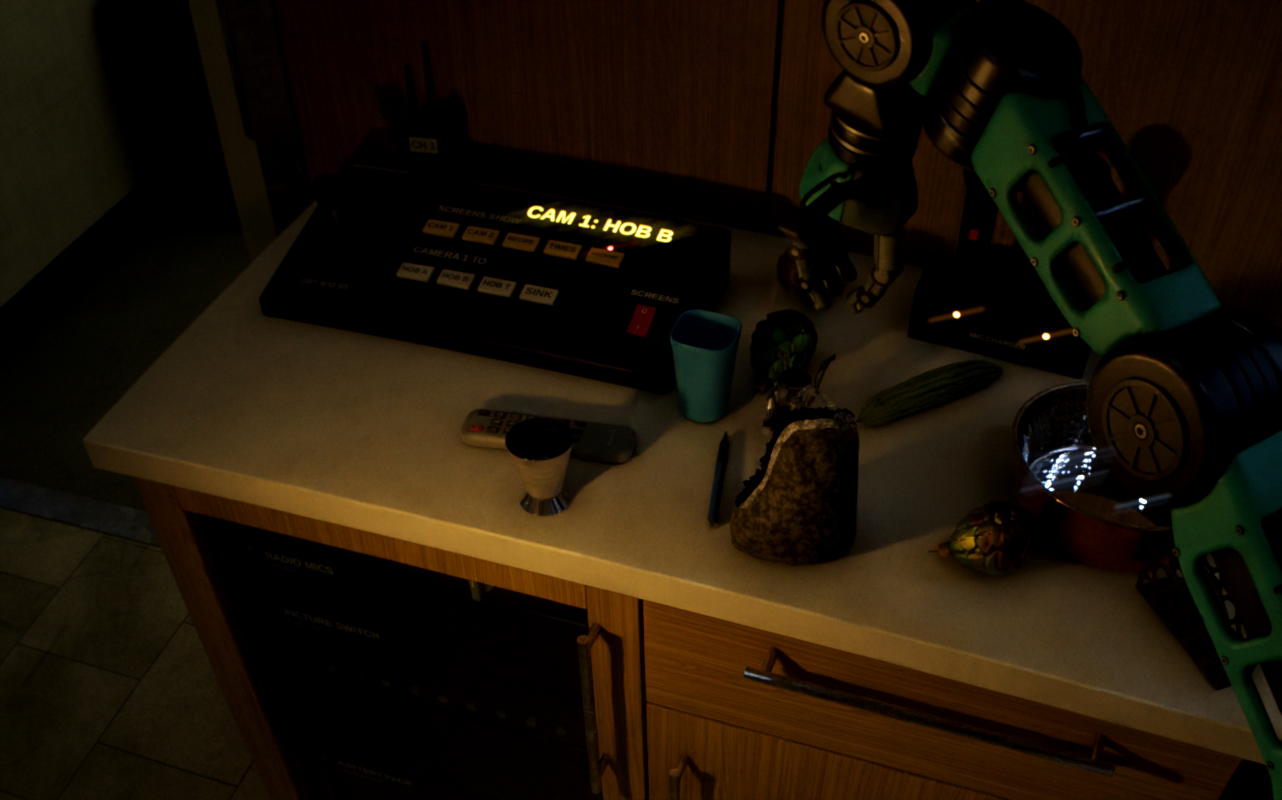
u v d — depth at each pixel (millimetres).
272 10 1390
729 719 1327
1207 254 1350
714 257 1341
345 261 1341
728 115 1379
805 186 827
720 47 1313
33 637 2239
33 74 2506
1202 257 1355
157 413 1247
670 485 1220
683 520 1193
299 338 1328
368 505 1184
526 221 1365
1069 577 1183
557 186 1514
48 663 2205
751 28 1286
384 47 1407
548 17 1331
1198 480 686
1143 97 1229
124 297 2867
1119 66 1210
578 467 1227
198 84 2723
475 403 1276
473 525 1173
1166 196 1311
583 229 1357
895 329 1392
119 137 2855
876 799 1366
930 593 1159
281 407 1259
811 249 885
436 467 1217
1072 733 1193
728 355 1202
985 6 673
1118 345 694
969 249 1303
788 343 1272
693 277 1330
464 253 1349
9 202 2579
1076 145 681
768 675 1194
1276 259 1328
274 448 1223
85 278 2913
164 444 1220
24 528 2401
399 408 1266
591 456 1225
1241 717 1100
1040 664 1118
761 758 1366
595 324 1307
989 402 1327
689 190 1473
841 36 706
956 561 1185
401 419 1256
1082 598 1169
